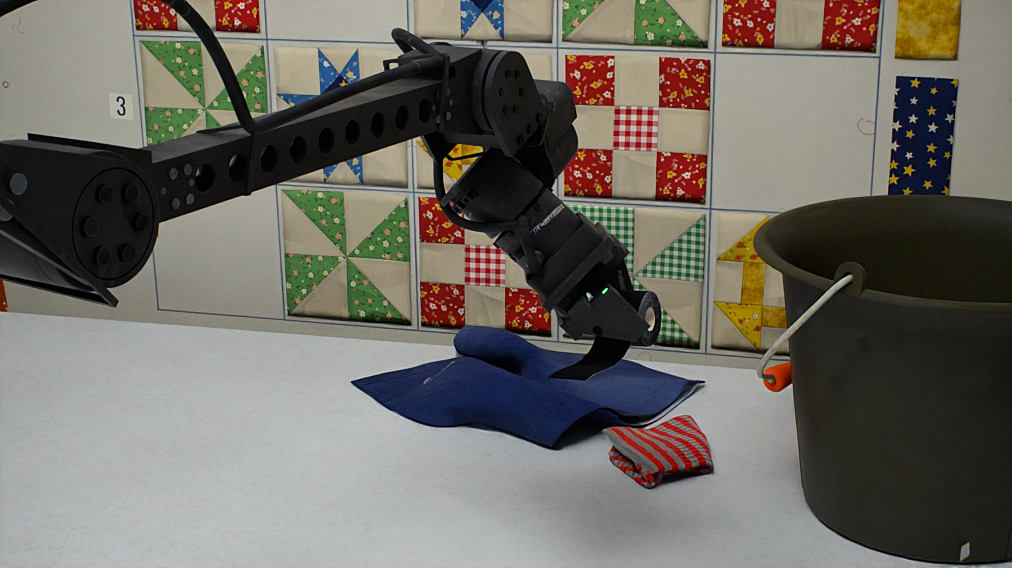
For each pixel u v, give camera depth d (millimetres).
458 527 1246
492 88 1006
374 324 1831
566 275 1064
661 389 1503
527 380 1422
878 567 1171
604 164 1688
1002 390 1102
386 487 1321
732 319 1704
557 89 1111
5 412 1498
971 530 1157
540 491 1309
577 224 1086
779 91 1613
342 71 1738
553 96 1104
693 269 1698
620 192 1693
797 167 1633
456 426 1449
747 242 1672
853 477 1183
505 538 1226
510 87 1027
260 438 1428
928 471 1141
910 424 1130
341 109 886
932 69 1564
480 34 1680
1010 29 1531
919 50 1559
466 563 1186
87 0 1800
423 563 1187
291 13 1735
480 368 1457
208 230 1852
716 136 1646
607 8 1633
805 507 1273
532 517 1262
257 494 1311
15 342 1695
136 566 1189
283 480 1338
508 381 1422
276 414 1484
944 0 1538
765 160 1640
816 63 1594
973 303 1056
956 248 1334
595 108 1671
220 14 1757
